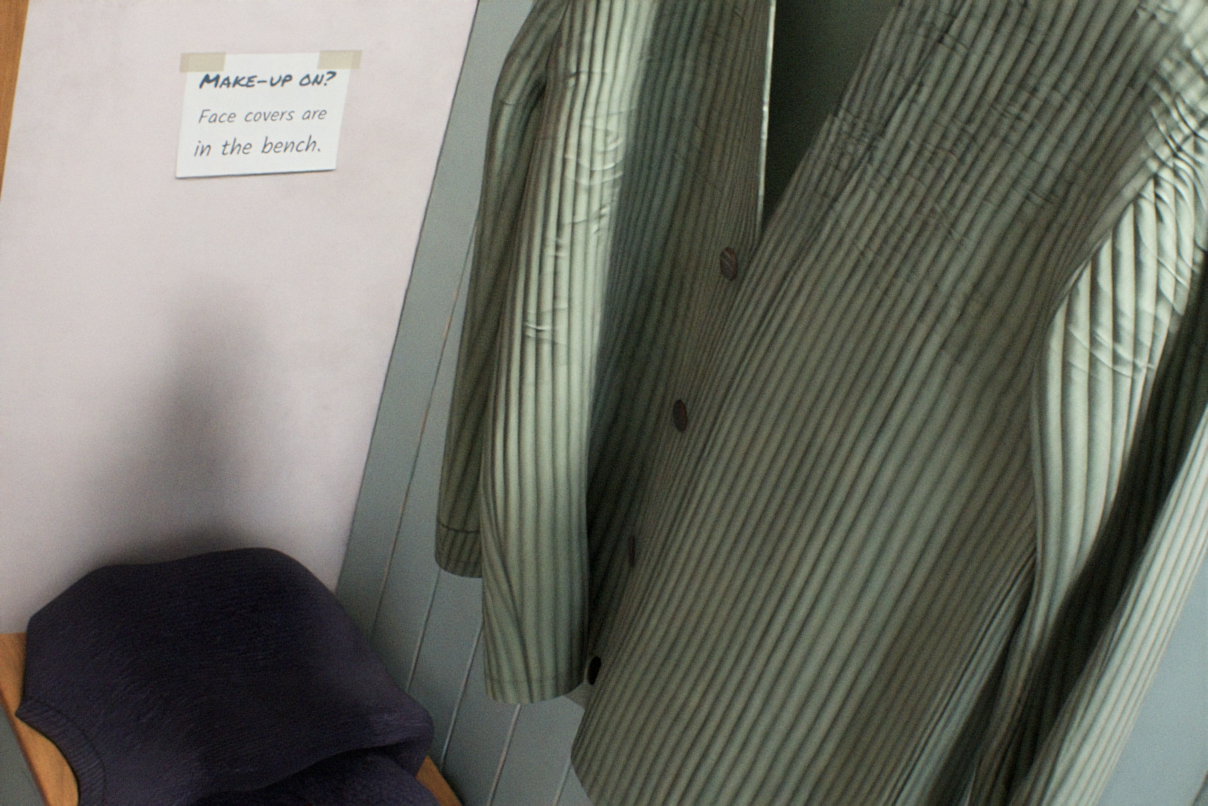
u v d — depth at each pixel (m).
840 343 0.909
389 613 1.791
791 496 0.941
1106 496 0.778
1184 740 0.990
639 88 1.037
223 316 1.642
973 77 0.819
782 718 0.967
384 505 1.788
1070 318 0.757
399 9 1.564
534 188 1.056
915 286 0.857
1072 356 0.757
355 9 1.542
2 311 1.520
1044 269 0.803
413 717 1.597
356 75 1.578
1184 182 0.730
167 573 1.659
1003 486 0.843
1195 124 0.722
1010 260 0.815
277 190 1.600
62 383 1.590
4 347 1.540
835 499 0.911
